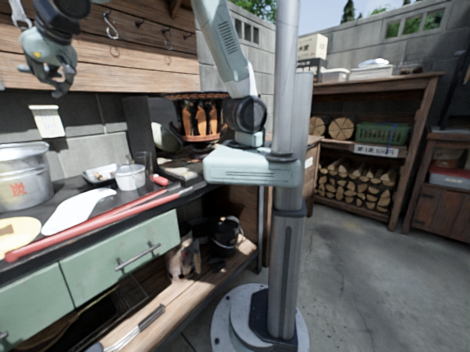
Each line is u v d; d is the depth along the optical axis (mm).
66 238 477
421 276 1287
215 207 1598
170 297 951
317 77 1873
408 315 1064
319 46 1844
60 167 888
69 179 877
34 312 462
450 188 1421
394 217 1666
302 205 679
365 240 1612
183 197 730
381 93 1822
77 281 513
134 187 752
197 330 1010
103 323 834
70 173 918
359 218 1910
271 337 833
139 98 823
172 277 1061
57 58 464
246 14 1574
